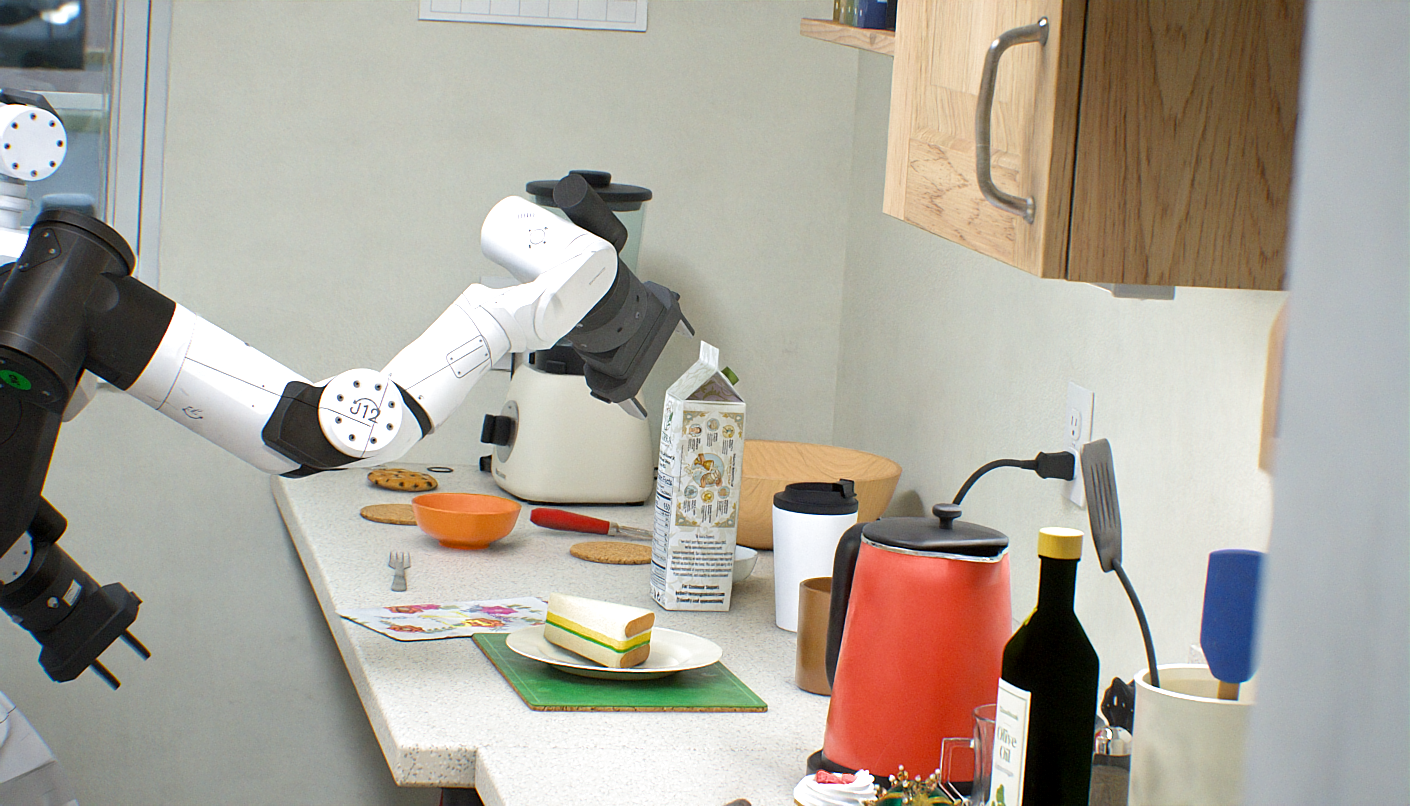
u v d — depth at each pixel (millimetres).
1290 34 2479
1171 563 3139
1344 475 840
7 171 3160
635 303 3274
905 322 4075
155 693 4284
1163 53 2462
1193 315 3105
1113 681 2796
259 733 4318
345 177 4237
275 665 4309
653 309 3334
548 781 2811
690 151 4316
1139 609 2653
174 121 4186
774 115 4330
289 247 4236
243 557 4281
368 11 4212
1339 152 850
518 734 2960
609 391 3340
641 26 4276
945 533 2785
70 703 4265
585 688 3120
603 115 4288
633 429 4076
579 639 3198
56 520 3602
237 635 4294
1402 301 808
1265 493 2914
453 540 3747
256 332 4243
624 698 3091
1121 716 2800
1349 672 832
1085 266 2474
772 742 2991
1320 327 858
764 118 4328
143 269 4273
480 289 3162
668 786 2820
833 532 3423
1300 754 861
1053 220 2466
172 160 4192
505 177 4275
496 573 3644
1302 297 871
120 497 4240
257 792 4328
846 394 4340
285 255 4236
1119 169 2469
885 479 3857
